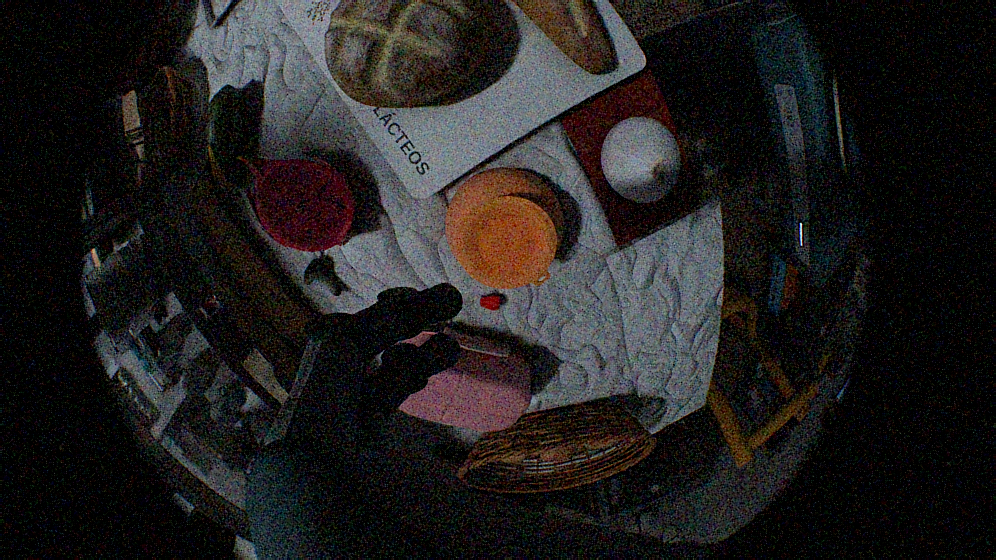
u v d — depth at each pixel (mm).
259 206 234
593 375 406
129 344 745
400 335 87
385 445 57
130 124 901
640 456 391
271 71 240
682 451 1478
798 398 336
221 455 2002
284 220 250
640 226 304
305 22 202
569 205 299
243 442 494
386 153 265
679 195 284
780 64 86
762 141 291
